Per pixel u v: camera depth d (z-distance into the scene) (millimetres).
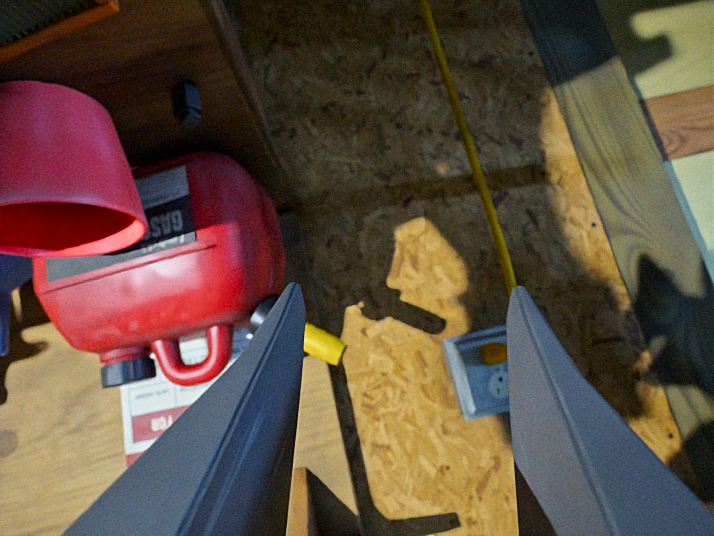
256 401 82
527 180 603
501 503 513
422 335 557
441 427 532
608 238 595
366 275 575
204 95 314
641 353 550
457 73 642
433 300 567
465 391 499
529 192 599
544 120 624
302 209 596
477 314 563
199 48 271
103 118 291
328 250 583
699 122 786
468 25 660
